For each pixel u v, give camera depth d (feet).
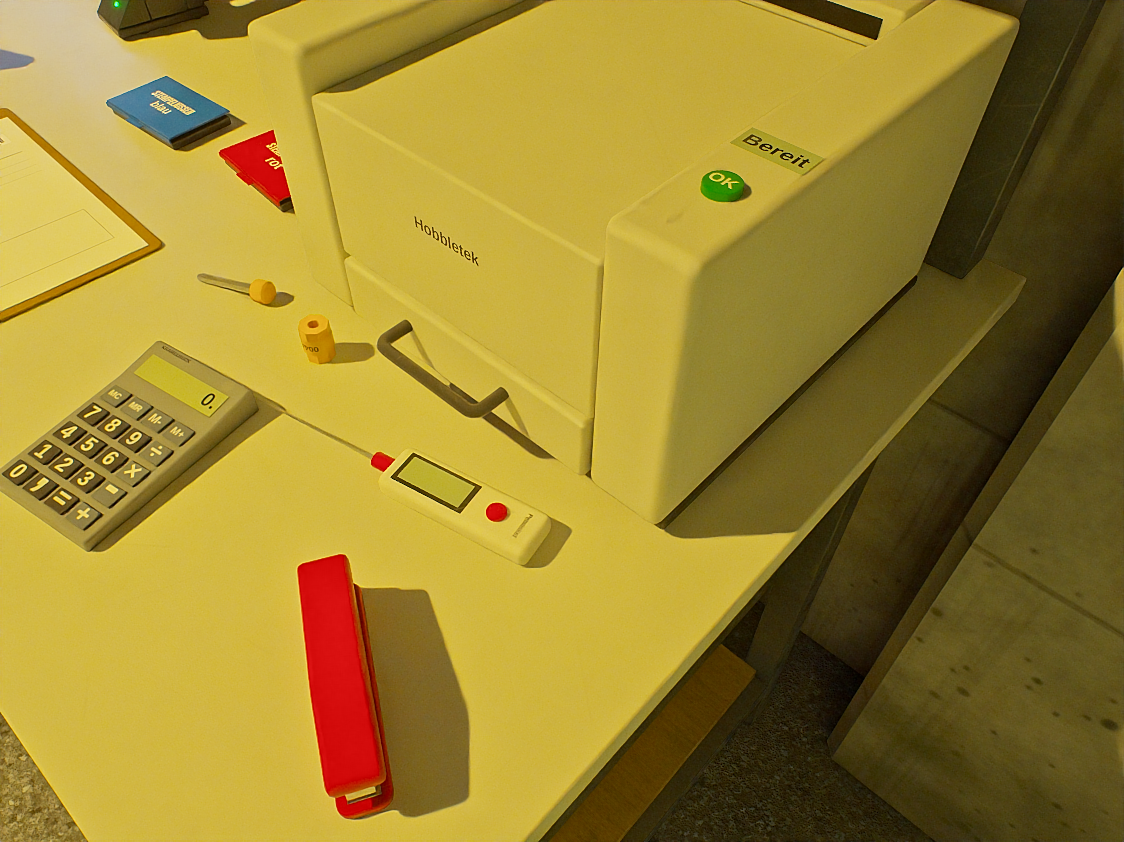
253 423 2.106
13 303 2.366
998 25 1.869
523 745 1.592
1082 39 2.027
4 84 3.174
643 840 3.729
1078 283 2.777
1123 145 2.478
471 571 1.835
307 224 2.199
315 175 2.020
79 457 1.976
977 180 2.293
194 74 3.244
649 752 3.909
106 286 2.439
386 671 1.685
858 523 4.115
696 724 3.996
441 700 1.648
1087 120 2.505
